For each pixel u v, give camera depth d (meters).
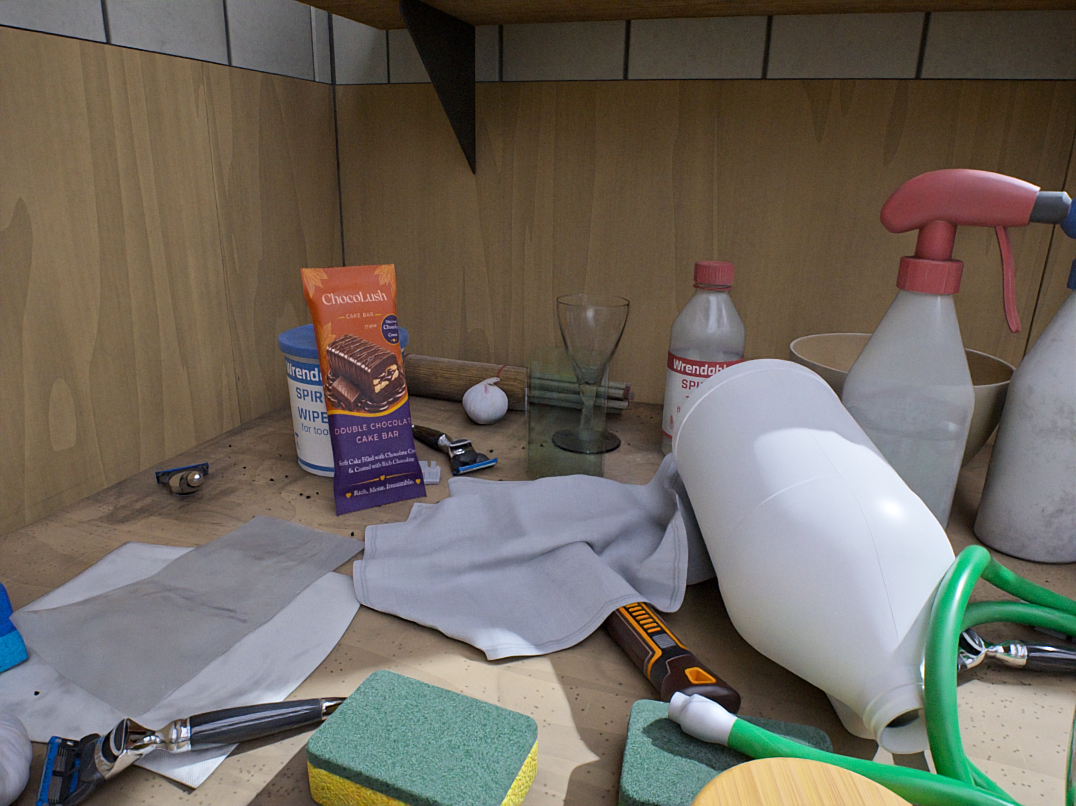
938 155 0.694
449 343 0.928
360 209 0.912
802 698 0.380
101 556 0.499
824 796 0.236
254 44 0.738
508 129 0.822
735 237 0.778
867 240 0.737
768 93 0.726
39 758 0.328
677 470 0.548
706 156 0.763
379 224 0.910
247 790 0.316
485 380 0.767
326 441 0.622
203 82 0.679
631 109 0.773
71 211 0.567
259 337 0.803
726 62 0.730
